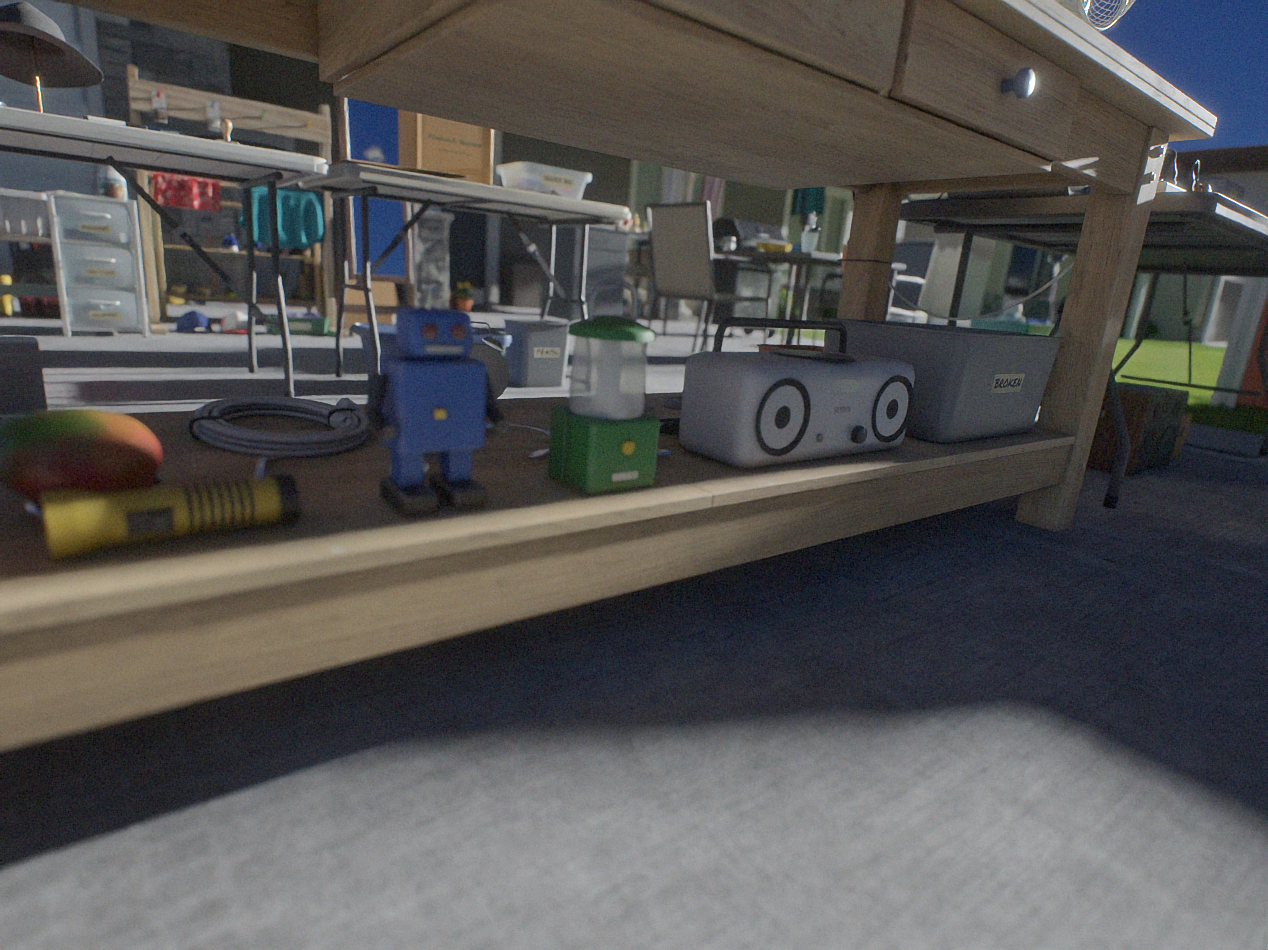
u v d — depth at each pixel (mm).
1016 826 646
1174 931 547
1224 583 1313
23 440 564
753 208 12491
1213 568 1391
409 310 654
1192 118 1298
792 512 957
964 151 1052
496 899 527
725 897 545
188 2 900
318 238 4177
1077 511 1724
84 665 497
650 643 921
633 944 500
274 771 638
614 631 945
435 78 888
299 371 2856
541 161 9849
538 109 1009
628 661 873
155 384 2351
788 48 726
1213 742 803
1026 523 1582
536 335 2856
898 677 887
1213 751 785
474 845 574
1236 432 3320
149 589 506
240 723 699
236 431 847
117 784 607
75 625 488
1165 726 827
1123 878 595
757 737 744
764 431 947
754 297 4446
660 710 778
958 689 871
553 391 2877
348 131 4184
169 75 5834
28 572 507
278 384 2533
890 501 1105
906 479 1117
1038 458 1408
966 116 940
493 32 699
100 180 3345
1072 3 1337
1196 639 1066
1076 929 541
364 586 610
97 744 654
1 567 511
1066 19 952
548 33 689
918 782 695
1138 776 731
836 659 919
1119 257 1391
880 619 1046
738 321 1031
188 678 541
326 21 956
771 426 954
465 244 9554
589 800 635
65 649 488
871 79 810
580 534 741
